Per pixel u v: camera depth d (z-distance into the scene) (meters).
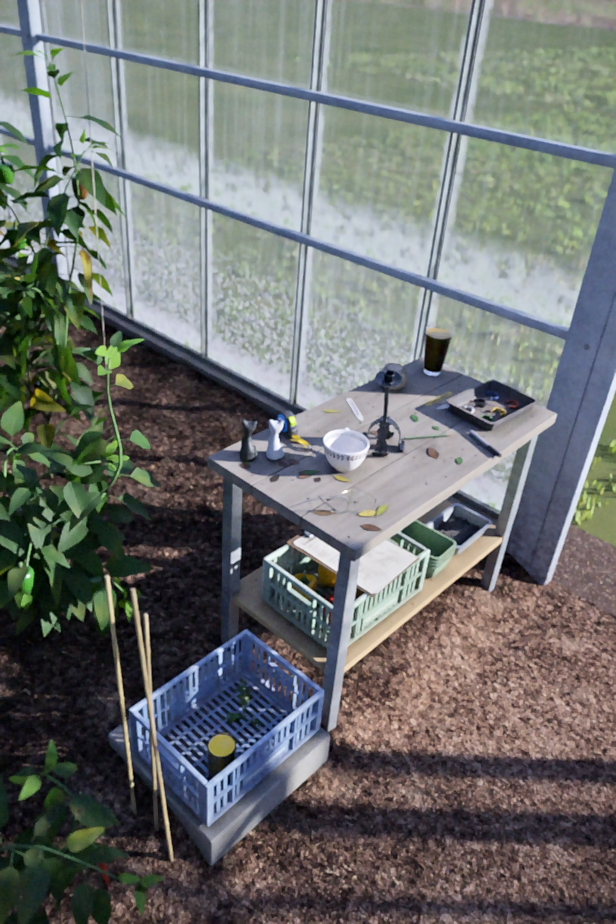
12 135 4.290
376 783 2.094
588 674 2.483
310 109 2.828
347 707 2.224
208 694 2.097
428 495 1.918
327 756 2.088
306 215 3.059
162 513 2.873
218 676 2.179
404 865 1.906
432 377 2.481
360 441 1.991
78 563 2.129
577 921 1.823
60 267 4.442
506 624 2.643
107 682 2.199
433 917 1.807
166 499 2.953
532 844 1.976
